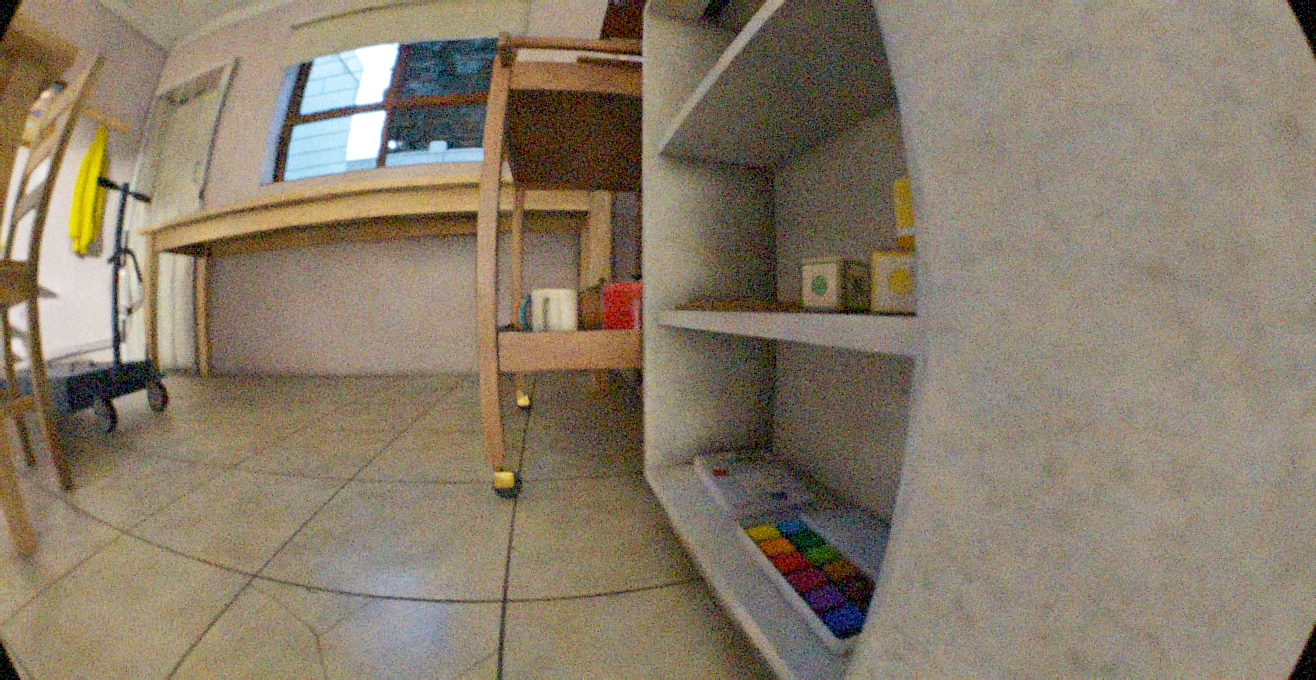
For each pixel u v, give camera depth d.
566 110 0.677
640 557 0.452
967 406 0.084
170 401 0.809
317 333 1.588
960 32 0.067
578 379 1.741
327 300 1.593
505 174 1.247
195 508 0.330
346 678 0.192
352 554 0.375
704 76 0.489
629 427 1.025
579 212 1.759
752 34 0.231
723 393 0.529
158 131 1.006
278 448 0.656
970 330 0.083
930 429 0.096
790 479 0.421
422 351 1.750
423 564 0.391
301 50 1.340
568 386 1.577
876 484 0.351
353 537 0.412
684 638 0.310
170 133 1.181
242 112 1.286
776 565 0.269
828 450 0.431
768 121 0.375
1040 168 0.057
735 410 0.536
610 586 0.392
